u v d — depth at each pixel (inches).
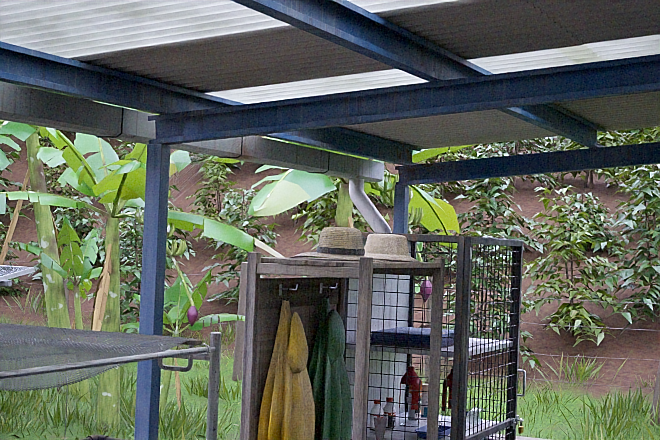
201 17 128.29
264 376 188.04
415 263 193.72
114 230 445.14
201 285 445.39
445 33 142.60
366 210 252.19
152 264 164.04
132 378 549.14
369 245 200.34
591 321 560.41
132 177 425.43
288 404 185.13
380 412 216.66
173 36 136.66
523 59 160.60
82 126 162.82
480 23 137.87
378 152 238.21
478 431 216.38
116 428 452.12
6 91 148.25
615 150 234.39
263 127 158.22
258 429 184.30
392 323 238.61
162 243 164.99
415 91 151.89
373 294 229.10
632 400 509.61
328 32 117.75
